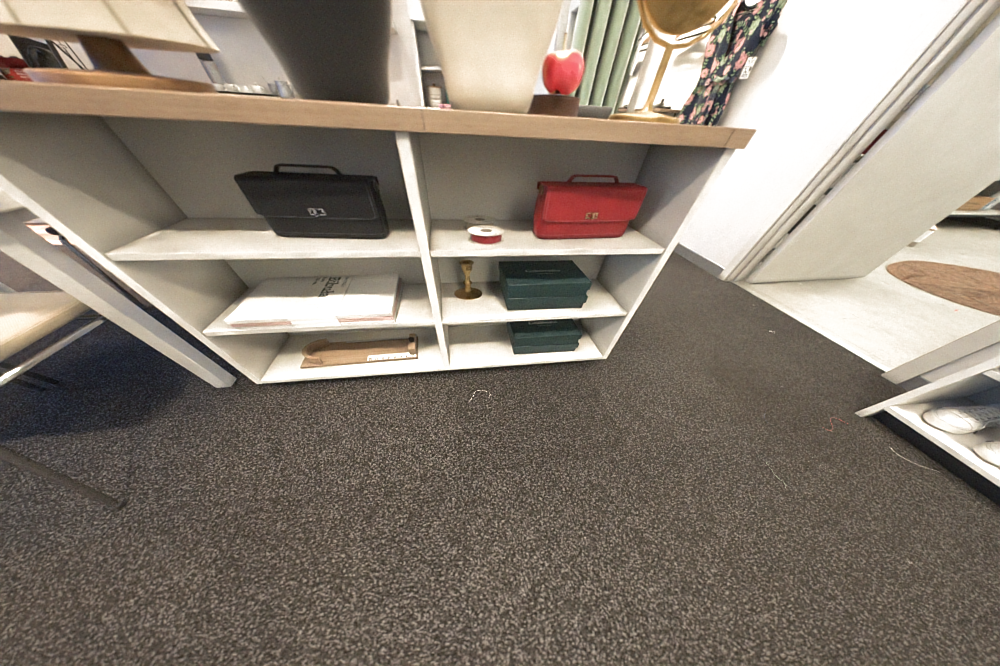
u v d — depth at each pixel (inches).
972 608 24.05
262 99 15.24
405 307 33.57
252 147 24.39
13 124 17.17
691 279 72.96
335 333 43.75
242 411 35.61
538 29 15.78
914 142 48.56
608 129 18.61
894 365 49.37
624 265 34.93
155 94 14.55
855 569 25.81
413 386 40.21
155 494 27.77
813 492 31.16
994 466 30.93
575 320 49.64
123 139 22.85
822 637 22.21
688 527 27.83
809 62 52.42
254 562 24.08
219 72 72.89
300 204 22.62
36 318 23.68
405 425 35.20
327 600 22.46
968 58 39.70
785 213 58.58
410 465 31.29
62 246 69.81
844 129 48.38
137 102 14.68
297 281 33.91
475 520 27.39
